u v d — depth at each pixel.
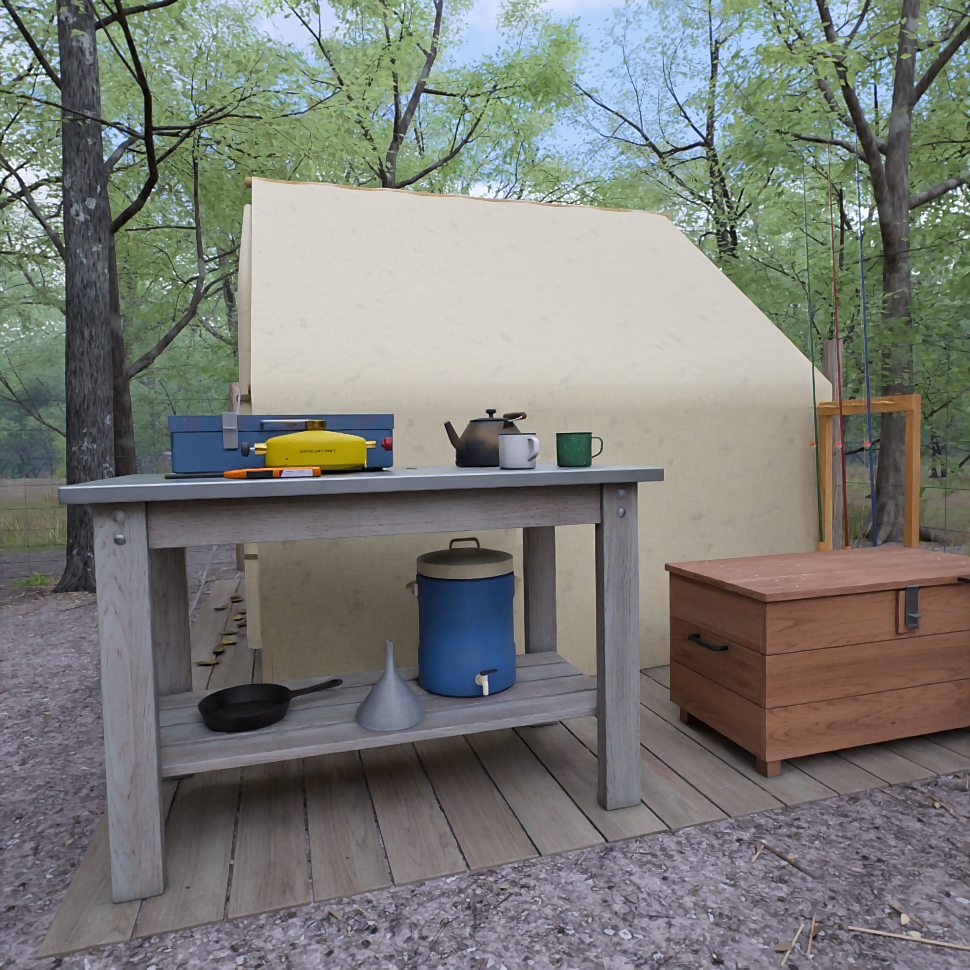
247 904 1.227
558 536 2.337
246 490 1.226
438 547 2.215
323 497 1.316
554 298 2.816
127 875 1.237
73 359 4.072
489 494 1.411
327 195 3.114
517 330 2.564
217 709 1.553
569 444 1.569
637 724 1.522
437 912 1.206
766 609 1.596
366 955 1.108
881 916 1.173
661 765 1.720
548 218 3.397
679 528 2.469
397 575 2.186
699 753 1.782
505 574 1.660
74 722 2.093
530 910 1.206
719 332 2.790
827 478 2.583
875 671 1.696
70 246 4.114
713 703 1.807
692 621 1.887
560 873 1.308
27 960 1.112
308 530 1.311
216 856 1.374
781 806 1.521
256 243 2.664
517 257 3.049
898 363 5.637
